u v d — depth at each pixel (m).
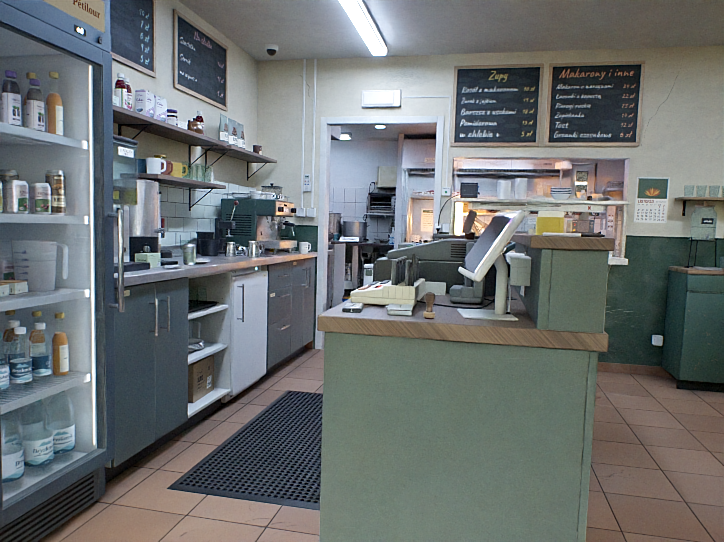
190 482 2.413
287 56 4.881
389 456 1.345
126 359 2.369
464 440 1.303
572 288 1.222
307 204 5.044
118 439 2.342
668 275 4.461
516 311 1.511
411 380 1.318
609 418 3.456
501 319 1.351
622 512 2.291
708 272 4.005
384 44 4.363
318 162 4.991
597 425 3.324
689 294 4.048
